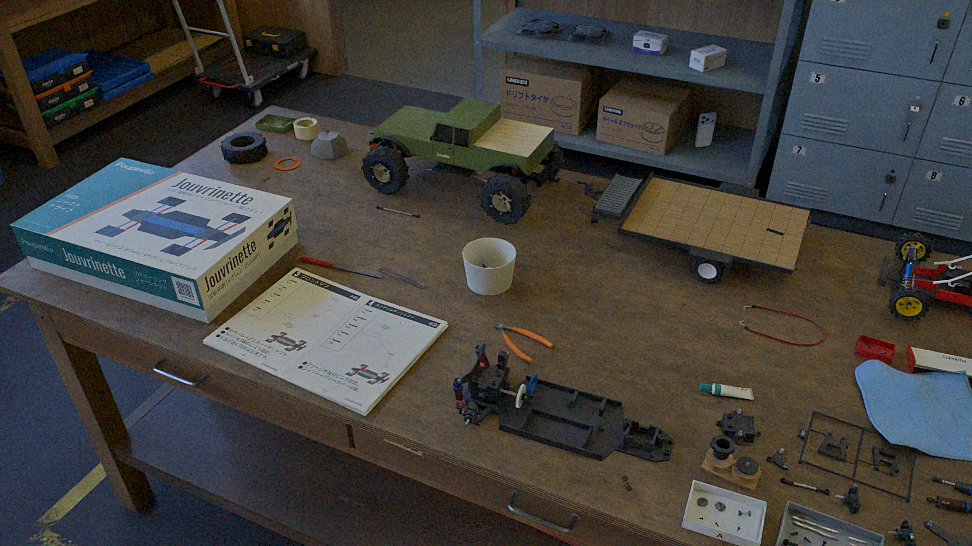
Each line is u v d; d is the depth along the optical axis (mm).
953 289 1462
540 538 1655
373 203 1796
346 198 1815
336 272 1587
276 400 1410
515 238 1678
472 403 1238
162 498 2049
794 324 1447
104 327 1469
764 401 1293
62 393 2356
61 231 1523
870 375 1319
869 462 1191
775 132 3358
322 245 1664
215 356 1392
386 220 1739
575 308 1489
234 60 4037
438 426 1256
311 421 1398
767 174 3359
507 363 1371
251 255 1531
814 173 2920
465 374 1250
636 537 1178
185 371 1496
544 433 1239
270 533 1961
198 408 1961
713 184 3296
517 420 1261
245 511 1748
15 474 2115
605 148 3263
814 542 1079
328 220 1741
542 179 1699
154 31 4413
